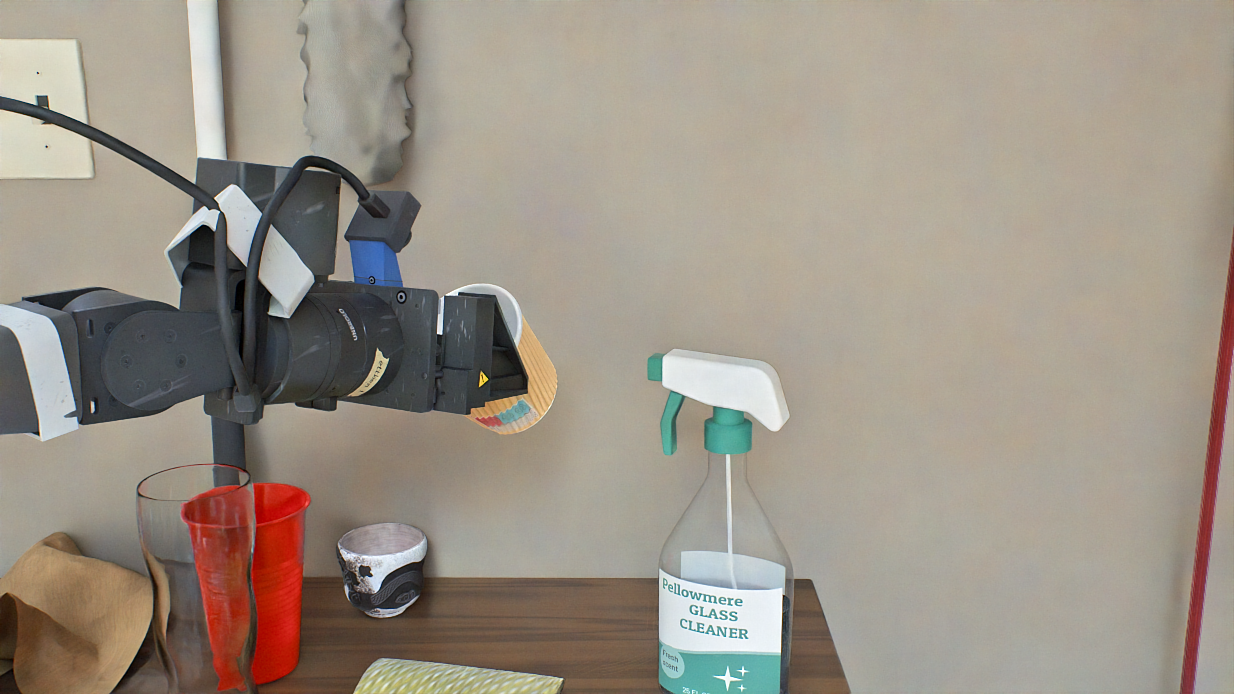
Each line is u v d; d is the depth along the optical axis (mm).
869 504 1099
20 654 904
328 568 1124
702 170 1031
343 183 1039
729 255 1048
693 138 1025
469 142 1029
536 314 1063
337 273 1058
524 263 1053
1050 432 1080
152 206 1047
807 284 1052
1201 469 1085
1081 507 1096
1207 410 1072
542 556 1117
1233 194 1028
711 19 1002
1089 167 1025
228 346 602
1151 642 1125
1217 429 1010
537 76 1015
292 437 1094
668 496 1101
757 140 1024
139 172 1041
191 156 1036
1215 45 1000
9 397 545
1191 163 1022
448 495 1105
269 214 621
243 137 1032
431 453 1096
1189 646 1058
